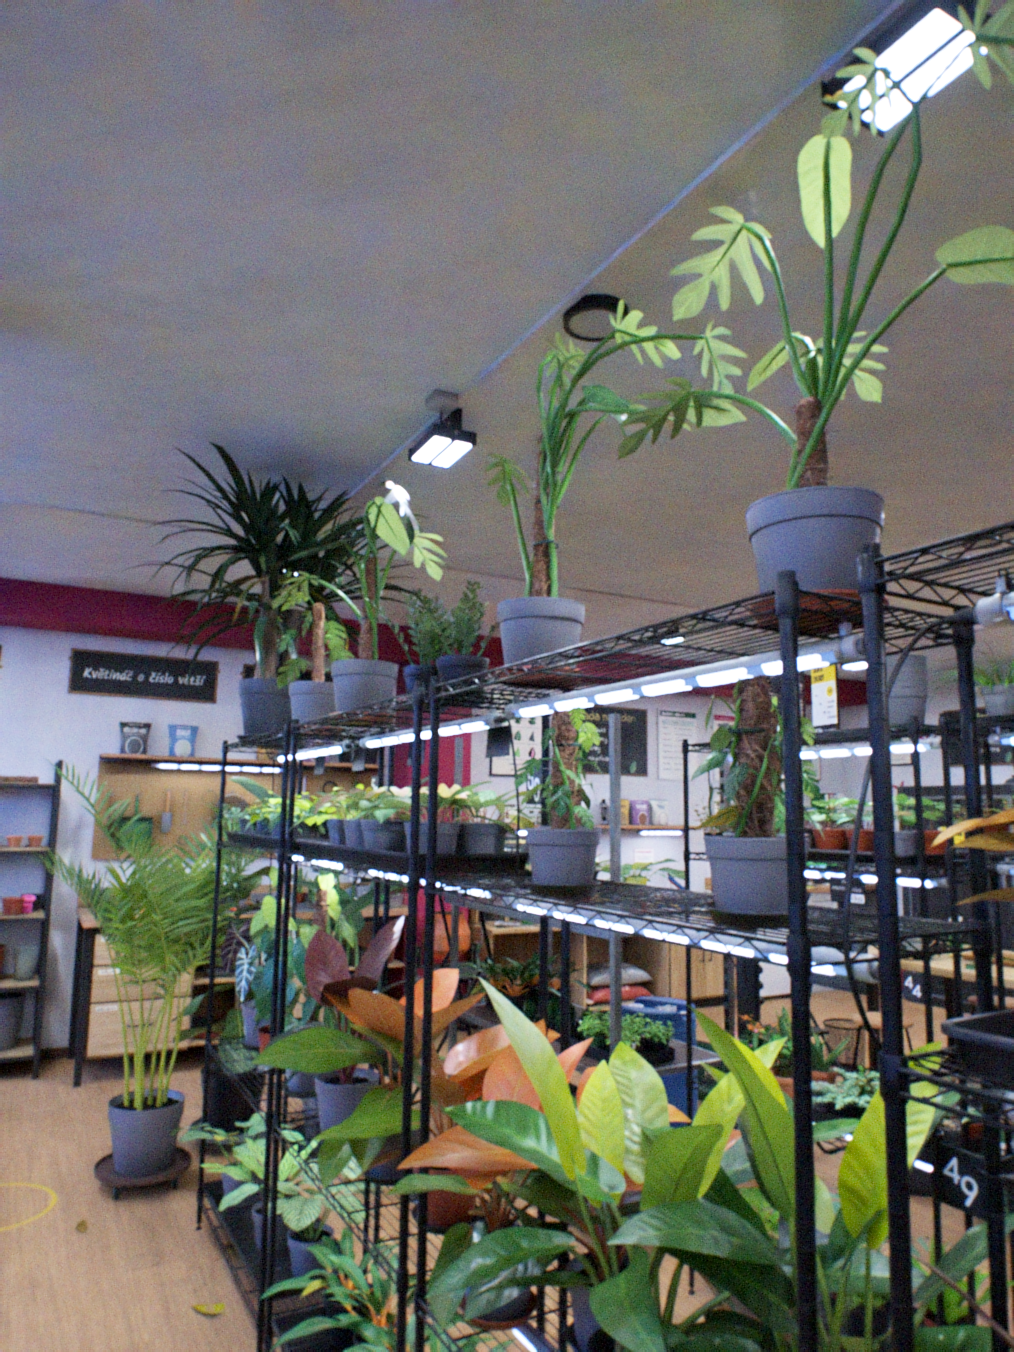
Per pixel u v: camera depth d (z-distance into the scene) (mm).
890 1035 782
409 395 2880
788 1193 1039
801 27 1492
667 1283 2885
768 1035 2966
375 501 2608
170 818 5806
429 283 2262
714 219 1996
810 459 1145
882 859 807
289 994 2746
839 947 1231
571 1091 4109
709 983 7085
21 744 5491
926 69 1435
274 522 3121
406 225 2035
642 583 5193
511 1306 1479
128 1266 2925
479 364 2673
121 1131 3492
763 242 1246
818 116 1688
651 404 2918
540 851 1380
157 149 1799
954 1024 766
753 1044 2843
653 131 1737
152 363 2686
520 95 1653
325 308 2381
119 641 5847
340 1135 1809
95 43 1540
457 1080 1885
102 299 2344
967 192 1885
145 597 5629
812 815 2861
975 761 1066
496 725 1942
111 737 5748
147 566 4973
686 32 1508
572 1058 1652
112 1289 2779
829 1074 2698
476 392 2853
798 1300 846
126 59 1575
